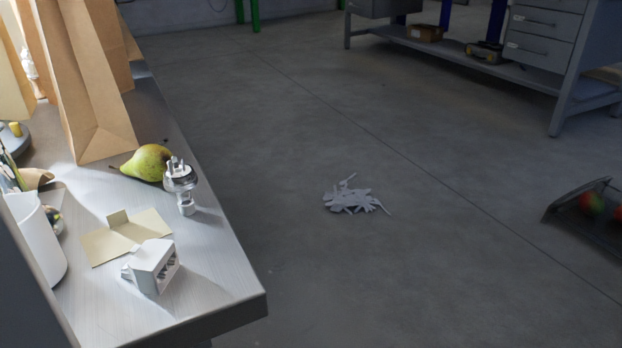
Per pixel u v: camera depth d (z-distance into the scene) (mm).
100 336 379
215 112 3127
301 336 1400
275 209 2030
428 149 2485
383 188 2146
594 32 2293
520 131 2636
